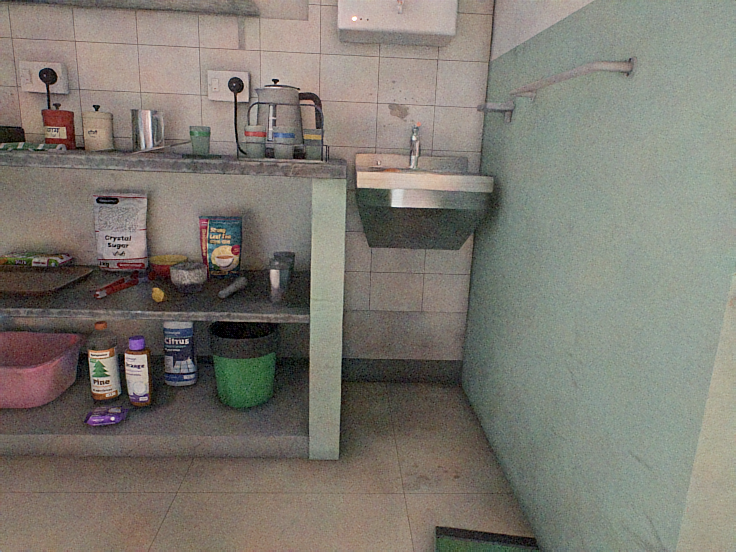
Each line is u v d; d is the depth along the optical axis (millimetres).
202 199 1872
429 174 1523
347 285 1961
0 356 1827
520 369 1404
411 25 1573
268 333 1810
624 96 914
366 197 1531
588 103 1050
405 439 1673
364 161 1843
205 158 1360
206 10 1697
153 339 1986
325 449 1536
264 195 1879
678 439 744
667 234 782
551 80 1071
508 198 1547
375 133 1836
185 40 1735
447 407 1893
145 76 1755
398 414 1829
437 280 1974
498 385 1595
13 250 1881
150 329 1976
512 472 1446
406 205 1542
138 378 1639
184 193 1864
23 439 1492
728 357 676
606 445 944
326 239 1389
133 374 1636
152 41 1730
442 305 1998
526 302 1372
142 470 1462
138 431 1527
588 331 1024
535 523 1269
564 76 1007
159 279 1748
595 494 979
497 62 1699
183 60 1749
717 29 688
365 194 1529
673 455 755
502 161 1616
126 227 1789
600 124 998
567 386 1112
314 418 1511
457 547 1220
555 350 1179
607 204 963
